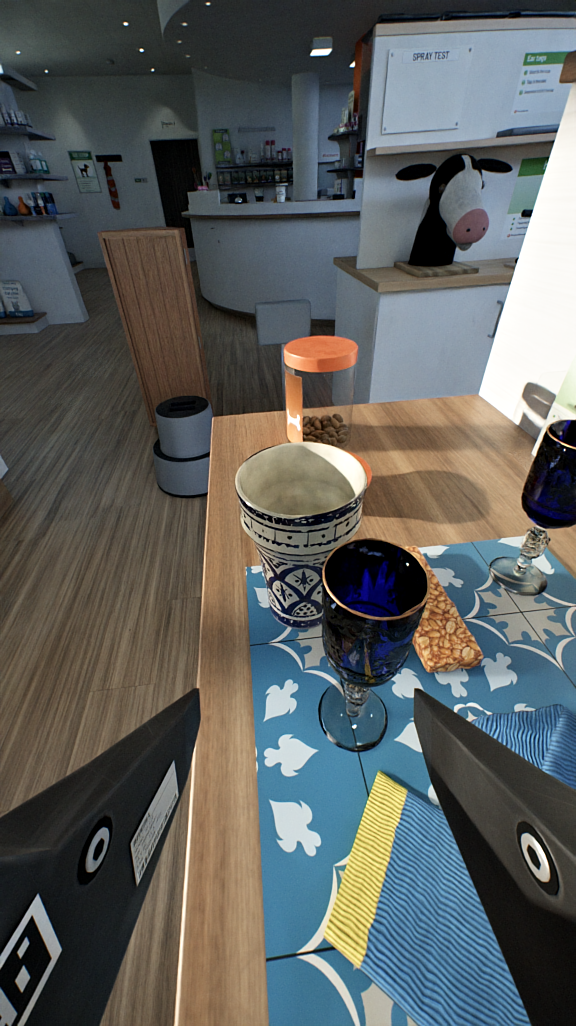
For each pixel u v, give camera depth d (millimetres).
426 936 190
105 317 5148
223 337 4187
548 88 1486
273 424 618
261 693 285
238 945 193
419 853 212
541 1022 63
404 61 1396
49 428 2664
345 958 188
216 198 4184
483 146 1468
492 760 77
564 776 221
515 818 67
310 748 255
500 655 300
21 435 2600
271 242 3985
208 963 190
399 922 193
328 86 6578
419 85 1436
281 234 3893
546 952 62
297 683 290
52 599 1508
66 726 1140
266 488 307
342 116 4910
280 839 221
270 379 3184
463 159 1367
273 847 218
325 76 5908
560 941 59
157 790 86
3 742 1117
